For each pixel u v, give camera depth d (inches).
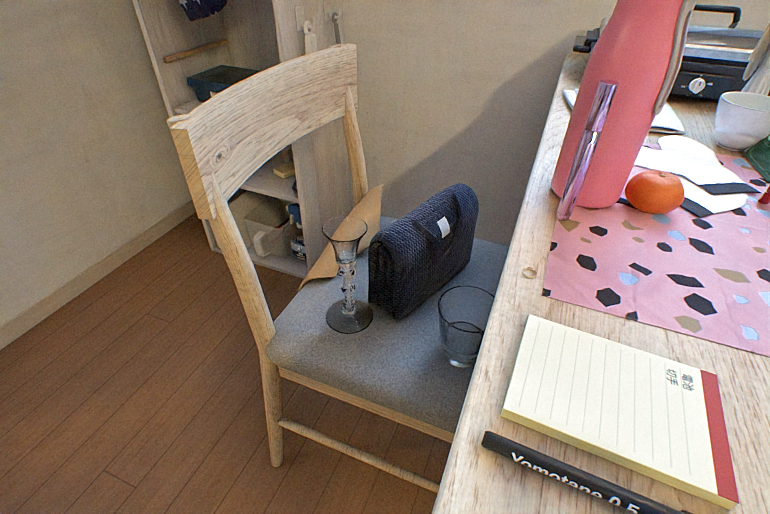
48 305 48.04
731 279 14.00
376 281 25.32
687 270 14.32
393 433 38.22
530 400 9.97
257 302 22.79
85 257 51.04
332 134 48.47
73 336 46.18
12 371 42.56
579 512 8.43
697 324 12.40
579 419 9.61
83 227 49.85
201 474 35.12
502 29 39.59
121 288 52.17
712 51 25.98
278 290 52.43
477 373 10.96
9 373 42.37
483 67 42.17
